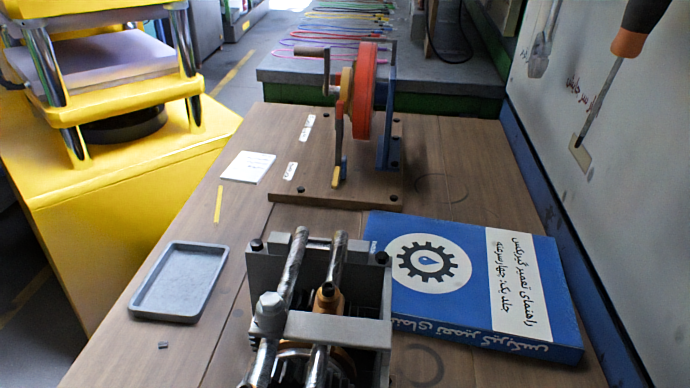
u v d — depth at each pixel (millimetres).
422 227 702
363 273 369
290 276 332
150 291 614
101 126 1219
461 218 777
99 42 1271
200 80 1207
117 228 1195
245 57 3903
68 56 1166
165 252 654
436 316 557
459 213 789
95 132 1202
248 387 238
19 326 1525
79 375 513
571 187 623
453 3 1841
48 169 1116
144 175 1178
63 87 1010
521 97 888
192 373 519
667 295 406
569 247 655
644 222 449
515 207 809
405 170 903
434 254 651
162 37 3275
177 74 1231
